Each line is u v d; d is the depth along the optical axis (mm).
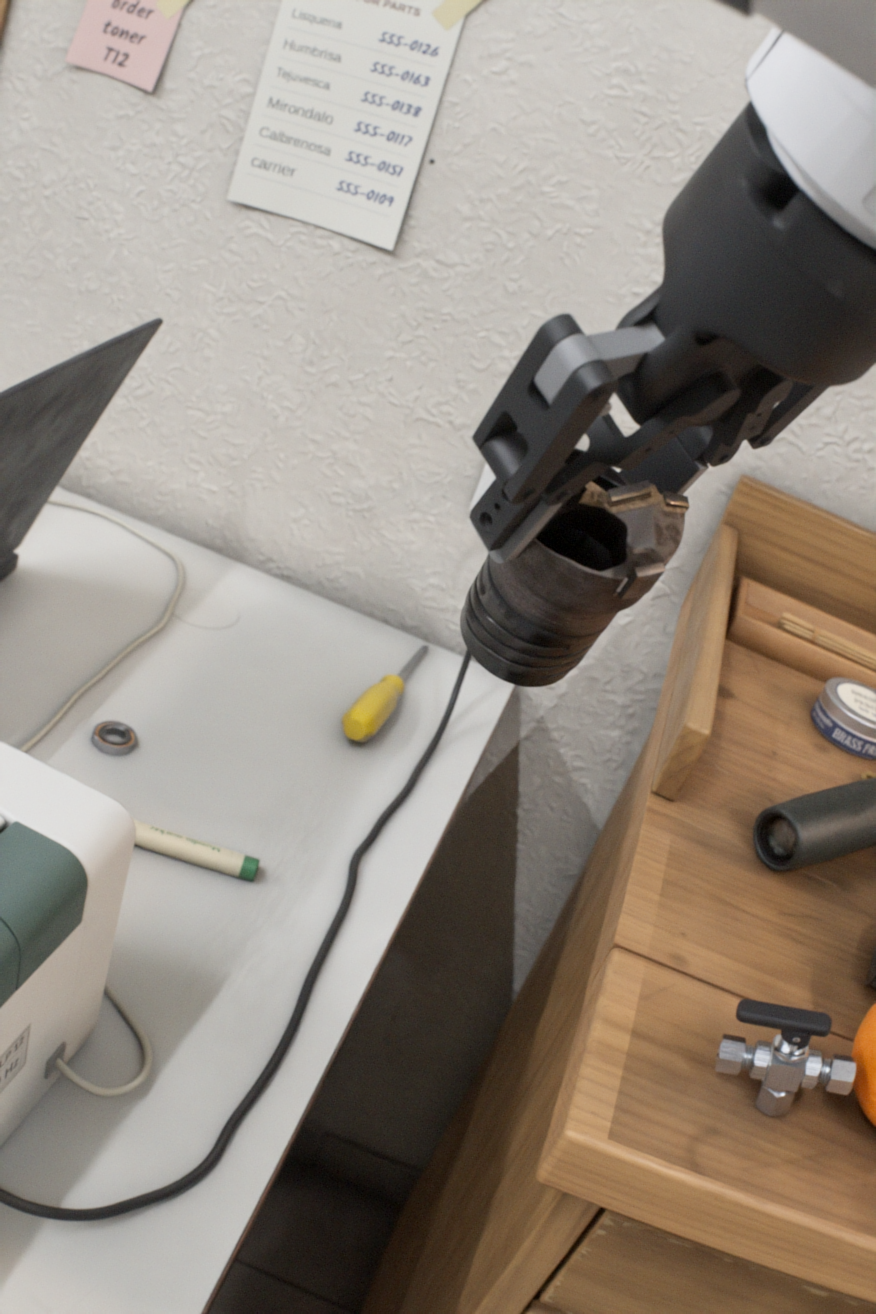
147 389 1062
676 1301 528
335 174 933
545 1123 646
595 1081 481
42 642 900
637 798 726
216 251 989
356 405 1018
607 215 896
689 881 619
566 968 888
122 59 931
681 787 672
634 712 1072
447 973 1257
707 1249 507
